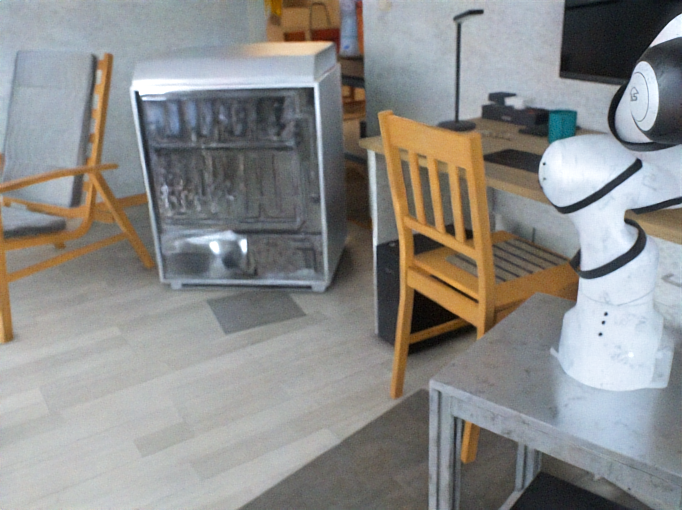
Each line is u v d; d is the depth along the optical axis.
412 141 1.707
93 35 3.717
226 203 2.761
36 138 2.954
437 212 1.748
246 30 4.188
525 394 1.049
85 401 2.184
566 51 2.072
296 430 1.995
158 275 3.109
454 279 1.838
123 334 2.595
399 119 1.729
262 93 2.573
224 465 1.864
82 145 2.841
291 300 2.806
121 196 4.070
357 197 4.077
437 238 1.788
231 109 2.606
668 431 0.951
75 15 3.638
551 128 2.015
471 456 1.831
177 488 1.787
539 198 1.619
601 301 1.020
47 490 1.802
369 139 2.213
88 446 1.968
